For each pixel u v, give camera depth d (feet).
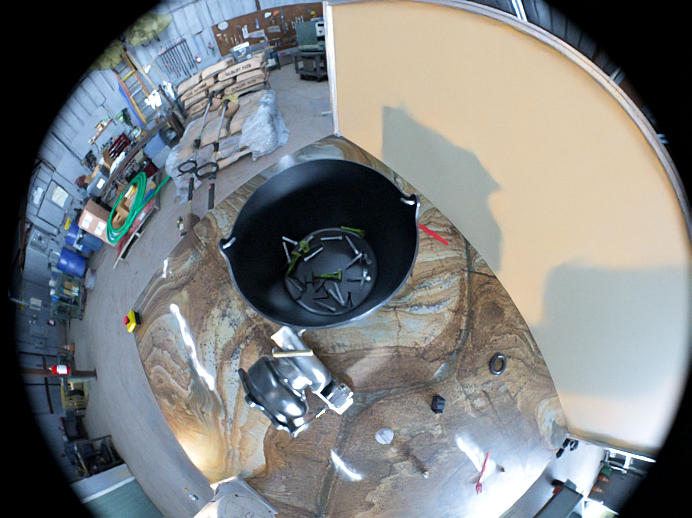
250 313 1.618
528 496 2.121
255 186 1.965
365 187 1.262
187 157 3.907
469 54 0.385
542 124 0.434
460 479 1.184
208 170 4.946
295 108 6.145
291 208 1.406
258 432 1.351
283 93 6.881
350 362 1.534
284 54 8.116
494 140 0.827
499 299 1.659
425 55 0.582
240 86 4.233
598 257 0.532
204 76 2.738
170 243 4.481
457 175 1.360
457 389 1.464
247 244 1.158
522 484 0.992
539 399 1.361
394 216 1.232
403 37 0.506
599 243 0.488
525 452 1.175
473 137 0.949
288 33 5.886
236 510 0.540
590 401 0.740
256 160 5.176
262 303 1.032
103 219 3.205
